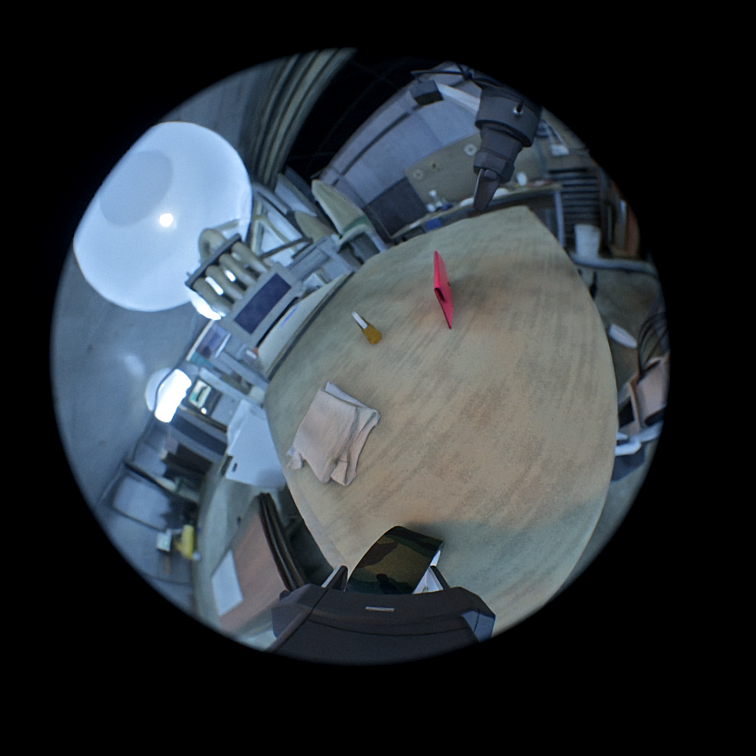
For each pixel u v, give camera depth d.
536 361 0.147
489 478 0.118
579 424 0.068
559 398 0.102
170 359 4.477
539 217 1.084
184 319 4.156
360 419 0.283
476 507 0.106
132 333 1.528
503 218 0.374
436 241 0.621
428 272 0.484
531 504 0.066
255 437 1.188
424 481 0.166
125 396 1.675
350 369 0.435
